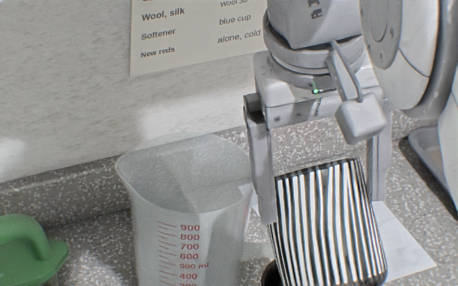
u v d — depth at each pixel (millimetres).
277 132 1256
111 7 1103
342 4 771
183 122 1220
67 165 1191
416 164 1309
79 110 1157
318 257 923
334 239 922
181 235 1046
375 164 904
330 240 922
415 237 1219
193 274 1079
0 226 1082
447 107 447
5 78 1101
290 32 771
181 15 1138
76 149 1184
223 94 1220
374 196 928
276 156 1276
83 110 1159
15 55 1091
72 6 1085
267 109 830
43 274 1107
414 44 444
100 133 1184
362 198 938
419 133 1311
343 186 927
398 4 447
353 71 812
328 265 922
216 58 1186
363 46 802
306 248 926
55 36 1096
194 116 1221
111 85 1155
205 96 1212
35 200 1176
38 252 1110
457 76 434
